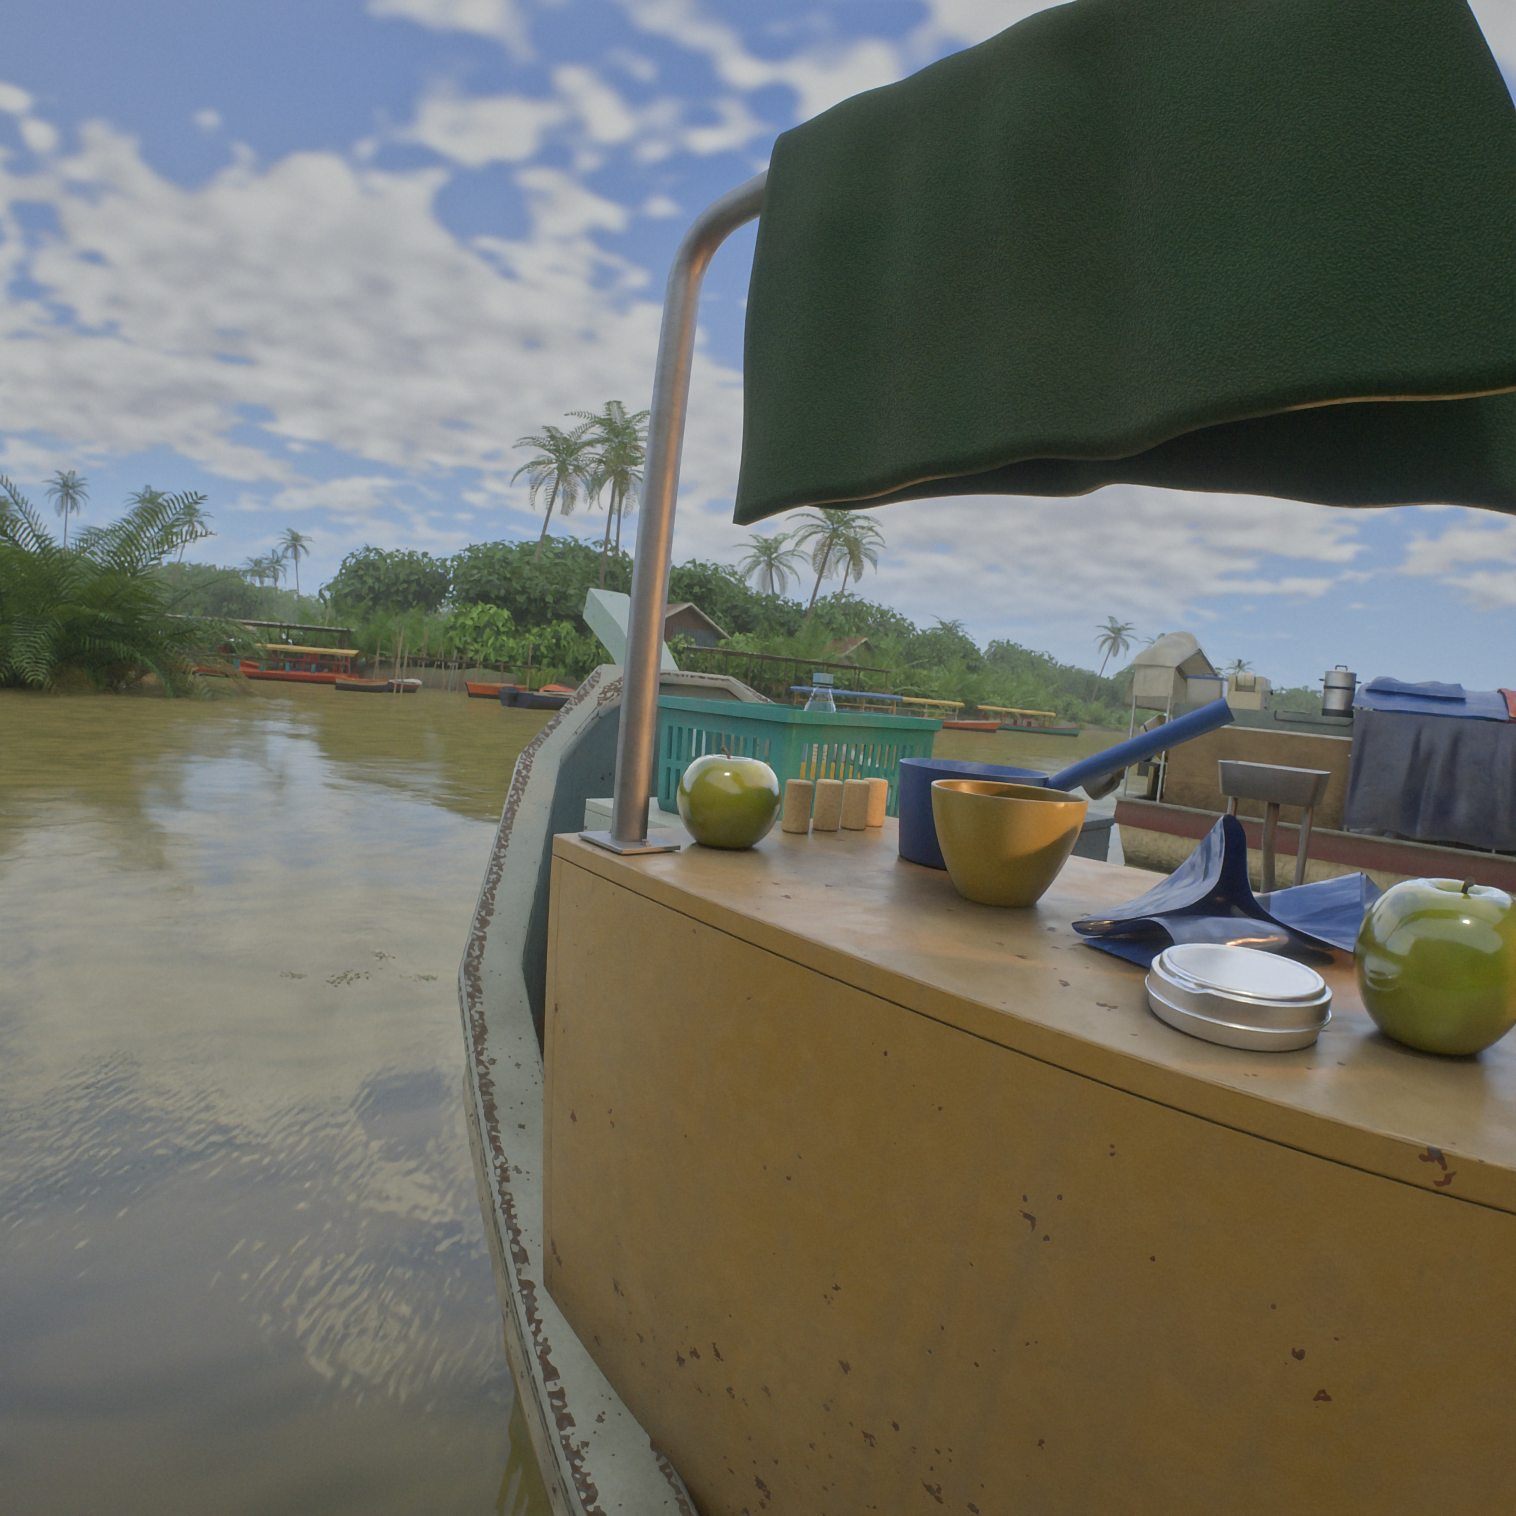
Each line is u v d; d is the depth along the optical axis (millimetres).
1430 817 4378
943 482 397
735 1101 418
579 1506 410
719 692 1919
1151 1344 242
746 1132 411
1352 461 261
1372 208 202
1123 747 541
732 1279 416
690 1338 444
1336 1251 201
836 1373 354
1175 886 416
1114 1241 259
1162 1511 223
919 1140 328
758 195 471
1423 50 181
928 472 339
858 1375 343
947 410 335
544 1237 588
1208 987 276
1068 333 300
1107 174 291
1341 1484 179
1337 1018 295
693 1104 445
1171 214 259
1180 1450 224
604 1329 521
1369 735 4722
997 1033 304
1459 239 186
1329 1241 203
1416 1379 172
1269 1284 215
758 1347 398
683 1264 450
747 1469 400
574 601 42675
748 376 440
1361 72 196
